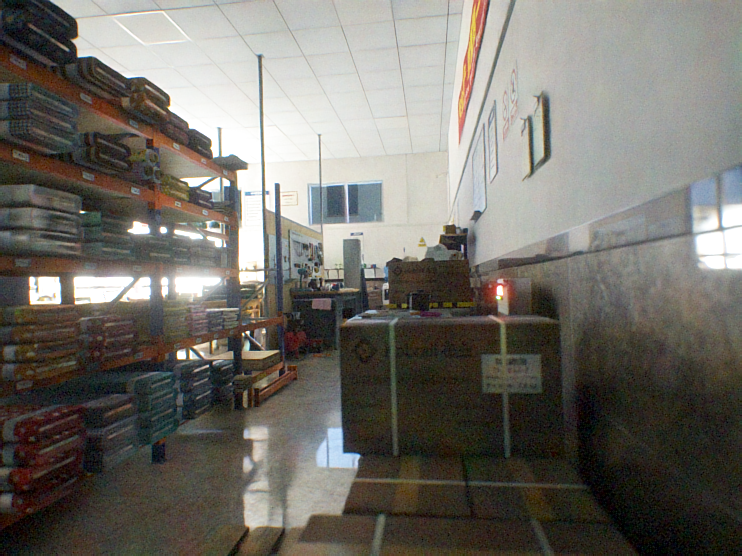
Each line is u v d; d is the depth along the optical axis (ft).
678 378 2.608
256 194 36.464
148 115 7.965
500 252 9.406
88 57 6.457
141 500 6.988
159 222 8.727
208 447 9.176
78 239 6.077
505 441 4.065
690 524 2.553
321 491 7.069
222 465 8.227
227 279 15.700
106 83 6.728
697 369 2.421
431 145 33.074
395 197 35.081
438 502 3.273
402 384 4.182
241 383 11.047
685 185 2.425
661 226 2.672
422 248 34.768
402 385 4.182
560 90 4.930
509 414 4.067
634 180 3.228
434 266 11.207
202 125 27.808
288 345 19.689
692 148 2.525
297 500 6.801
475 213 12.230
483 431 4.092
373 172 35.322
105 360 6.509
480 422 4.096
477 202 13.341
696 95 2.480
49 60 6.027
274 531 5.190
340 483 7.329
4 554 5.722
